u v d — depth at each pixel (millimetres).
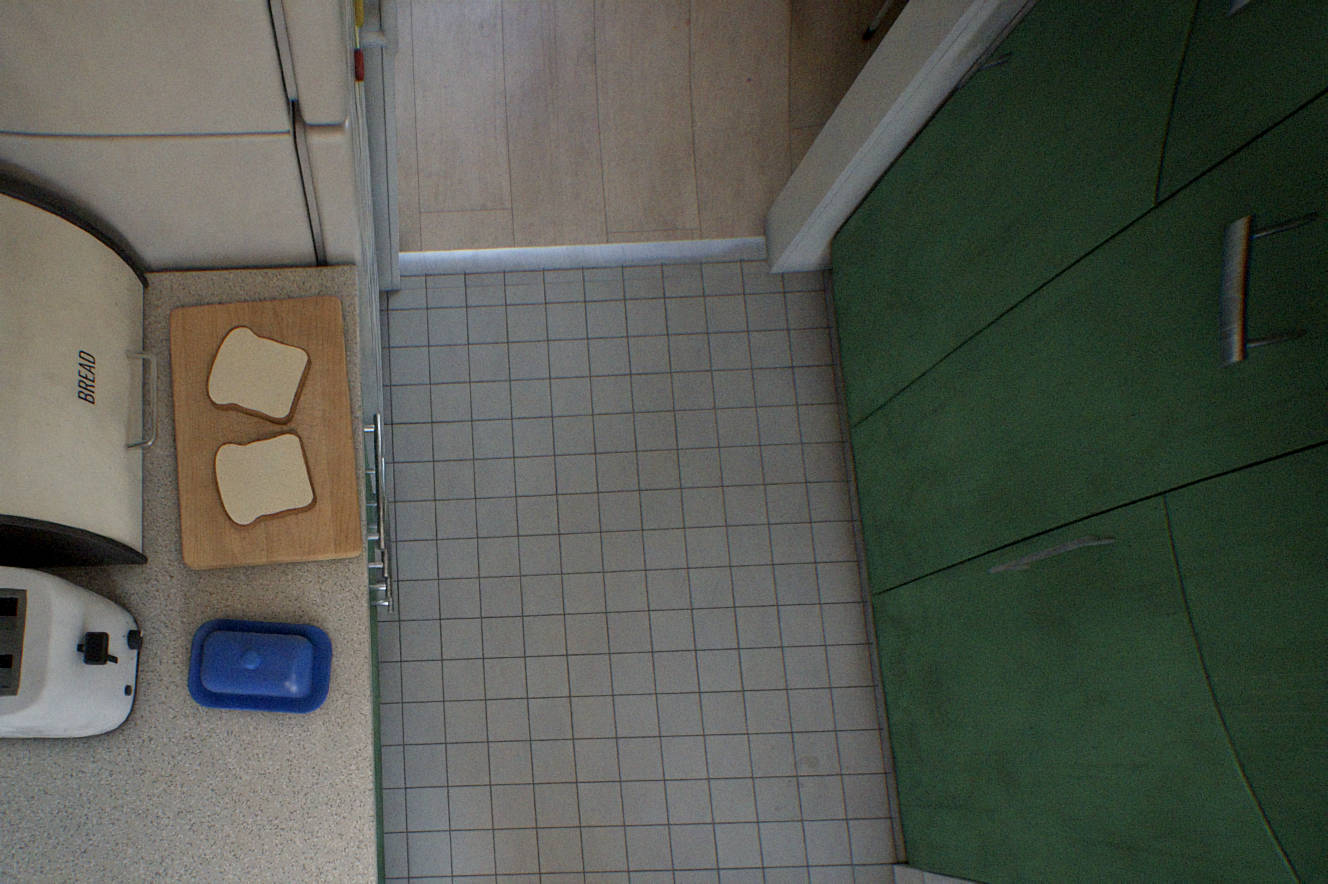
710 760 1779
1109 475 1178
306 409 937
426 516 1873
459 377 1926
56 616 729
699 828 1756
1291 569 1024
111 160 839
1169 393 1124
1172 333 1132
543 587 1843
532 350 1935
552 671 1813
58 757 896
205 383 942
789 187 1855
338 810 884
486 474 1888
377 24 1284
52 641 724
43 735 836
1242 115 1133
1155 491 1127
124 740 898
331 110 784
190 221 930
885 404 1642
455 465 1892
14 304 811
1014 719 1334
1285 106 1106
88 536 827
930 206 1526
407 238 1983
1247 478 1055
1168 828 1134
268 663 853
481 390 1920
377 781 1435
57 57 734
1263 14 1153
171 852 878
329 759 892
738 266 1963
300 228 948
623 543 1858
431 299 1957
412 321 1949
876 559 1690
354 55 934
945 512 1475
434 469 1891
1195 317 1116
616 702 1800
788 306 1946
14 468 786
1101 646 1188
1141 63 1243
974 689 1418
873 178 1681
